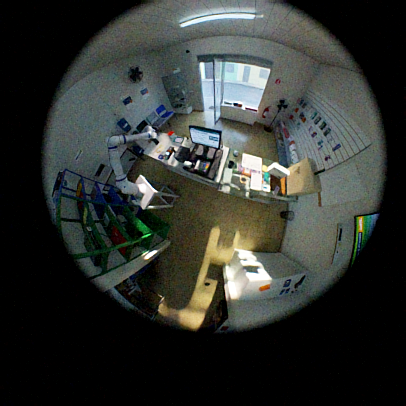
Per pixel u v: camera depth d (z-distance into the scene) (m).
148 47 0.660
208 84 6.973
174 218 1.461
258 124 2.940
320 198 0.697
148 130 1.045
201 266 0.929
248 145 2.392
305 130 1.363
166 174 1.978
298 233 0.813
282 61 0.905
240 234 1.287
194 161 0.972
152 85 1.806
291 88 1.371
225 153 1.137
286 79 1.247
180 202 1.645
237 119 2.881
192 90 2.586
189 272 0.827
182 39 0.821
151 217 1.331
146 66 1.214
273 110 2.256
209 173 0.895
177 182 1.876
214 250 1.133
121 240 0.392
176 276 0.728
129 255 0.332
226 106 2.557
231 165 0.999
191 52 1.316
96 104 0.595
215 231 1.345
